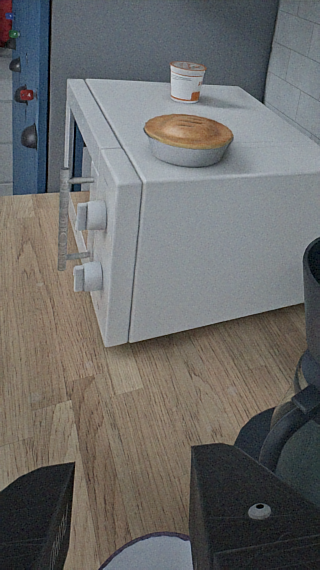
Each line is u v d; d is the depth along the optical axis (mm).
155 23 1043
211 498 138
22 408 582
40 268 817
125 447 563
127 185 596
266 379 694
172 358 696
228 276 735
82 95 861
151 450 565
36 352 660
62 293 773
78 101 831
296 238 779
